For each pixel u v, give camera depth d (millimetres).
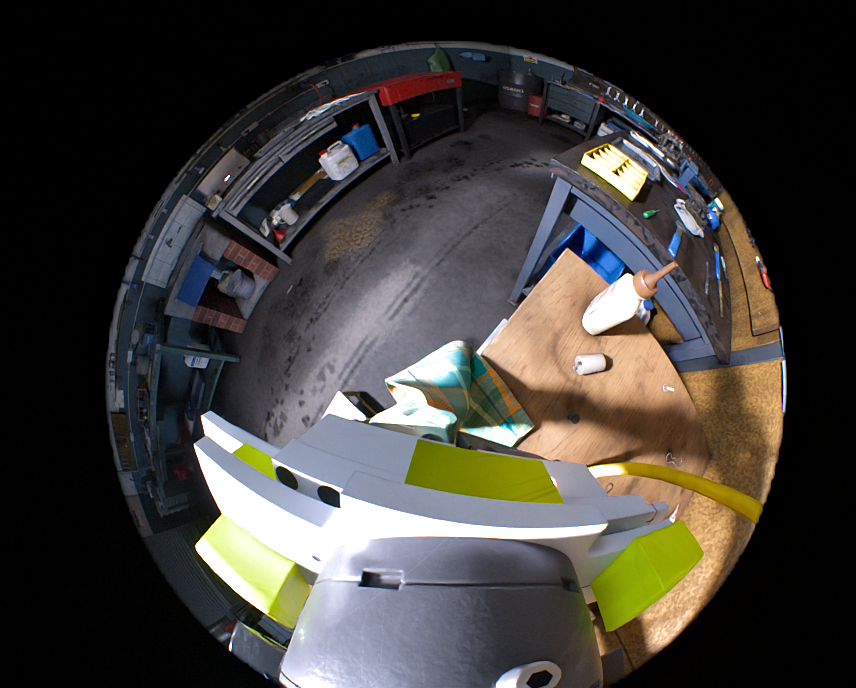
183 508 1005
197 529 1055
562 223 1113
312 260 1268
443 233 1182
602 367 214
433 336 1166
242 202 563
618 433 226
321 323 1235
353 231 1244
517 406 228
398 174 1239
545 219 479
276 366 1265
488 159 1176
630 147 222
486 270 1151
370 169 1272
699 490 71
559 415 235
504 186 1157
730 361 200
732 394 175
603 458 227
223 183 357
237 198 496
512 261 1138
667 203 225
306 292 1259
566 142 1111
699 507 159
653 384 221
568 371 235
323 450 51
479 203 1168
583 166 254
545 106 769
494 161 1171
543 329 239
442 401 122
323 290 1244
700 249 213
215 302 992
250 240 1137
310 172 1083
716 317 212
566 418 234
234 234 874
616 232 362
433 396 122
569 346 236
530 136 1149
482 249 1156
